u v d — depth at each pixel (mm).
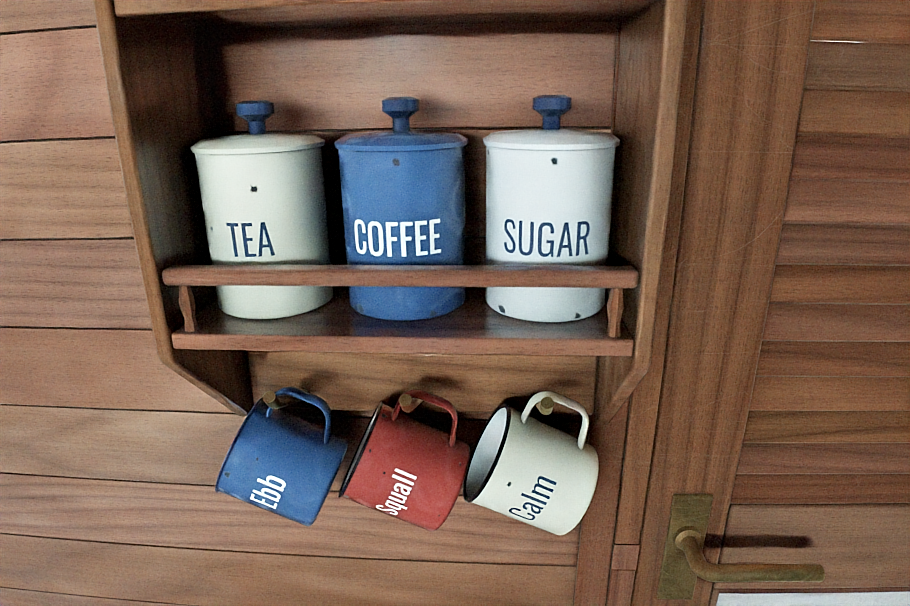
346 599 647
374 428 470
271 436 480
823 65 441
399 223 391
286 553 629
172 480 606
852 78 436
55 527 643
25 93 475
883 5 429
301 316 431
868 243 486
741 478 579
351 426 567
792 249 489
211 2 327
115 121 351
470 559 615
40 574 672
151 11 330
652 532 591
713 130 453
